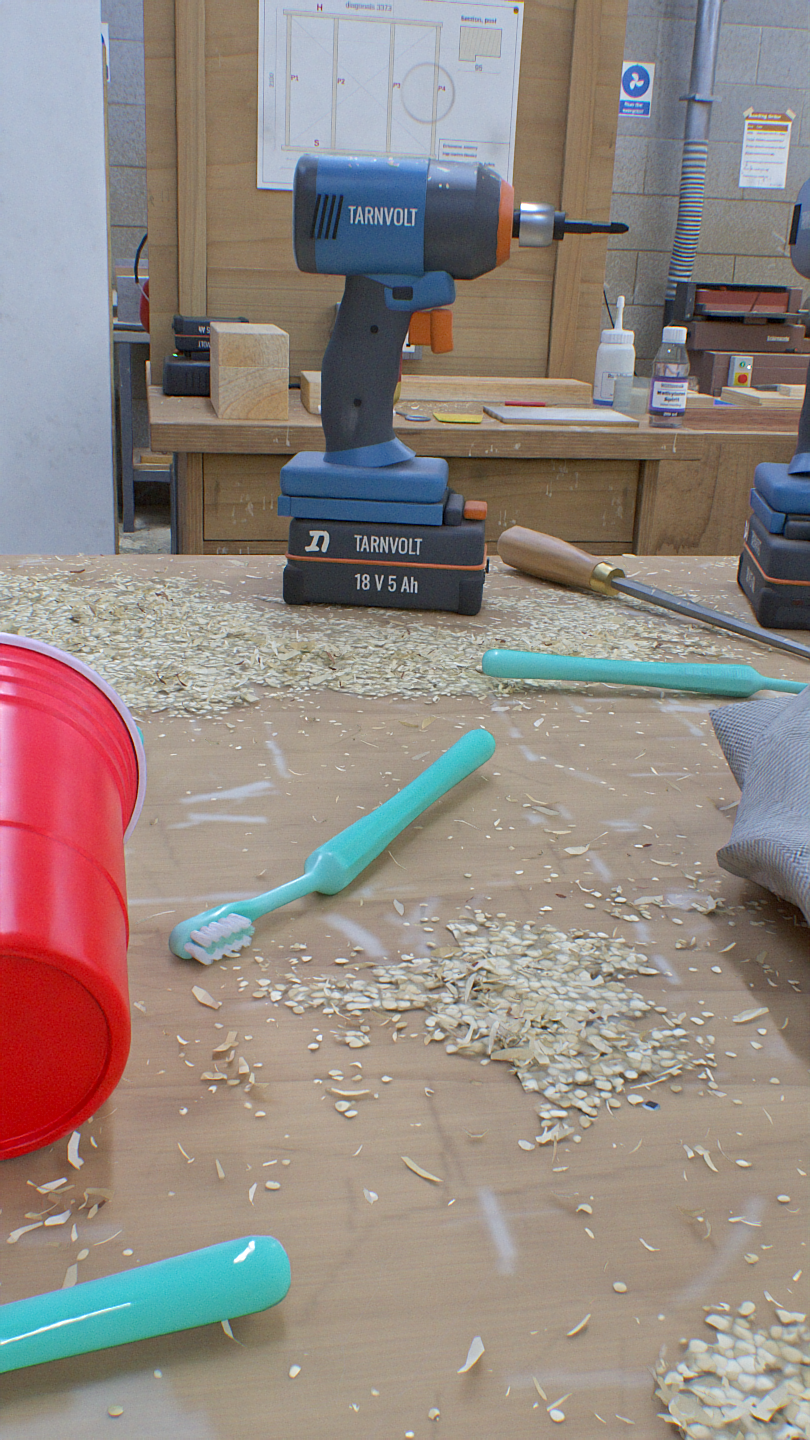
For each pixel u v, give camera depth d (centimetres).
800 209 78.5
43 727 35.1
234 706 60.8
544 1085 33.8
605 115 222.7
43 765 33.5
